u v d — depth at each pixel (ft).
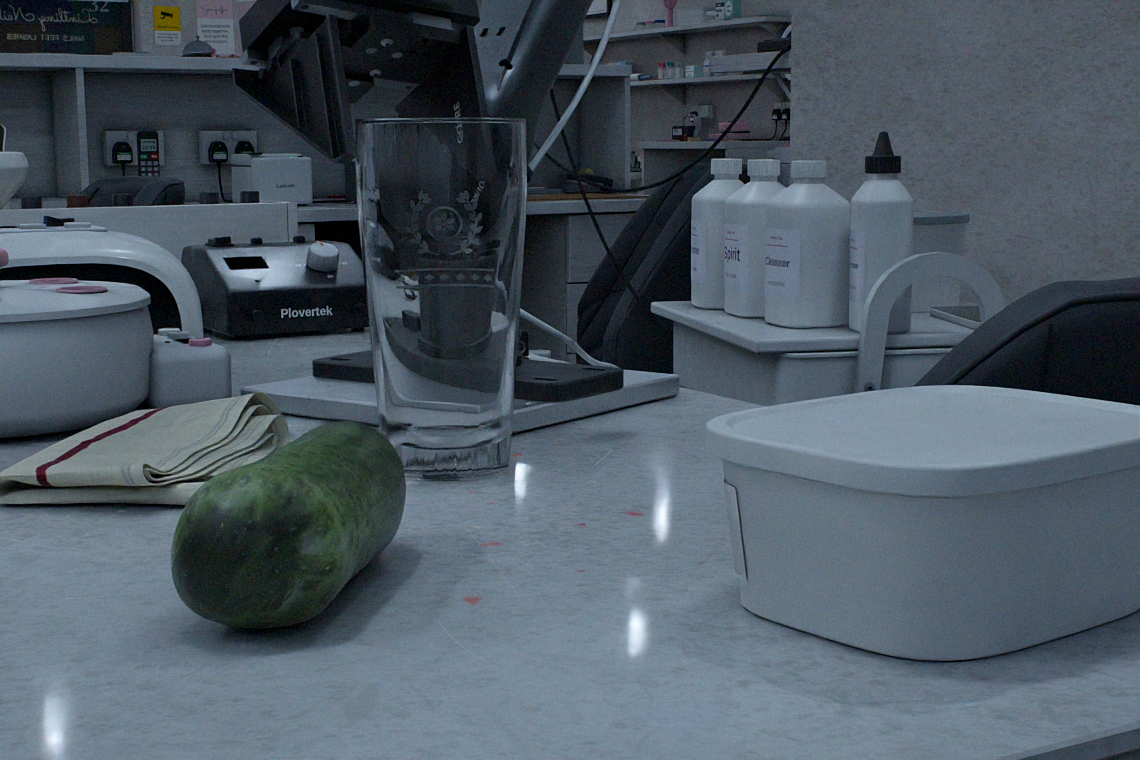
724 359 5.806
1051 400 1.965
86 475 2.301
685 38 27.091
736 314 5.863
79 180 13.007
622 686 1.562
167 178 9.875
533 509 2.310
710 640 1.703
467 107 2.688
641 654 1.658
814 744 1.410
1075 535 1.674
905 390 2.028
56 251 3.752
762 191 5.793
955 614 1.611
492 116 3.095
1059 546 1.661
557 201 13.684
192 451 2.455
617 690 1.551
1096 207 6.163
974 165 6.690
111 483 2.299
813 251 5.452
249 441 2.539
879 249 5.300
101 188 10.580
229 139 14.250
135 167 13.995
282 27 2.656
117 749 1.411
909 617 1.618
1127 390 3.266
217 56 13.581
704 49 26.654
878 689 1.549
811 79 7.540
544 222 14.071
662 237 8.875
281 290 4.316
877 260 5.305
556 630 1.741
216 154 14.136
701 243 6.101
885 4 7.074
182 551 1.690
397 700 1.528
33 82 13.499
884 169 5.302
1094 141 6.148
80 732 1.452
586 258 13.852
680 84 27.060
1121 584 1.749
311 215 12.543
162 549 2.100
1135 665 1.615
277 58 2.670
